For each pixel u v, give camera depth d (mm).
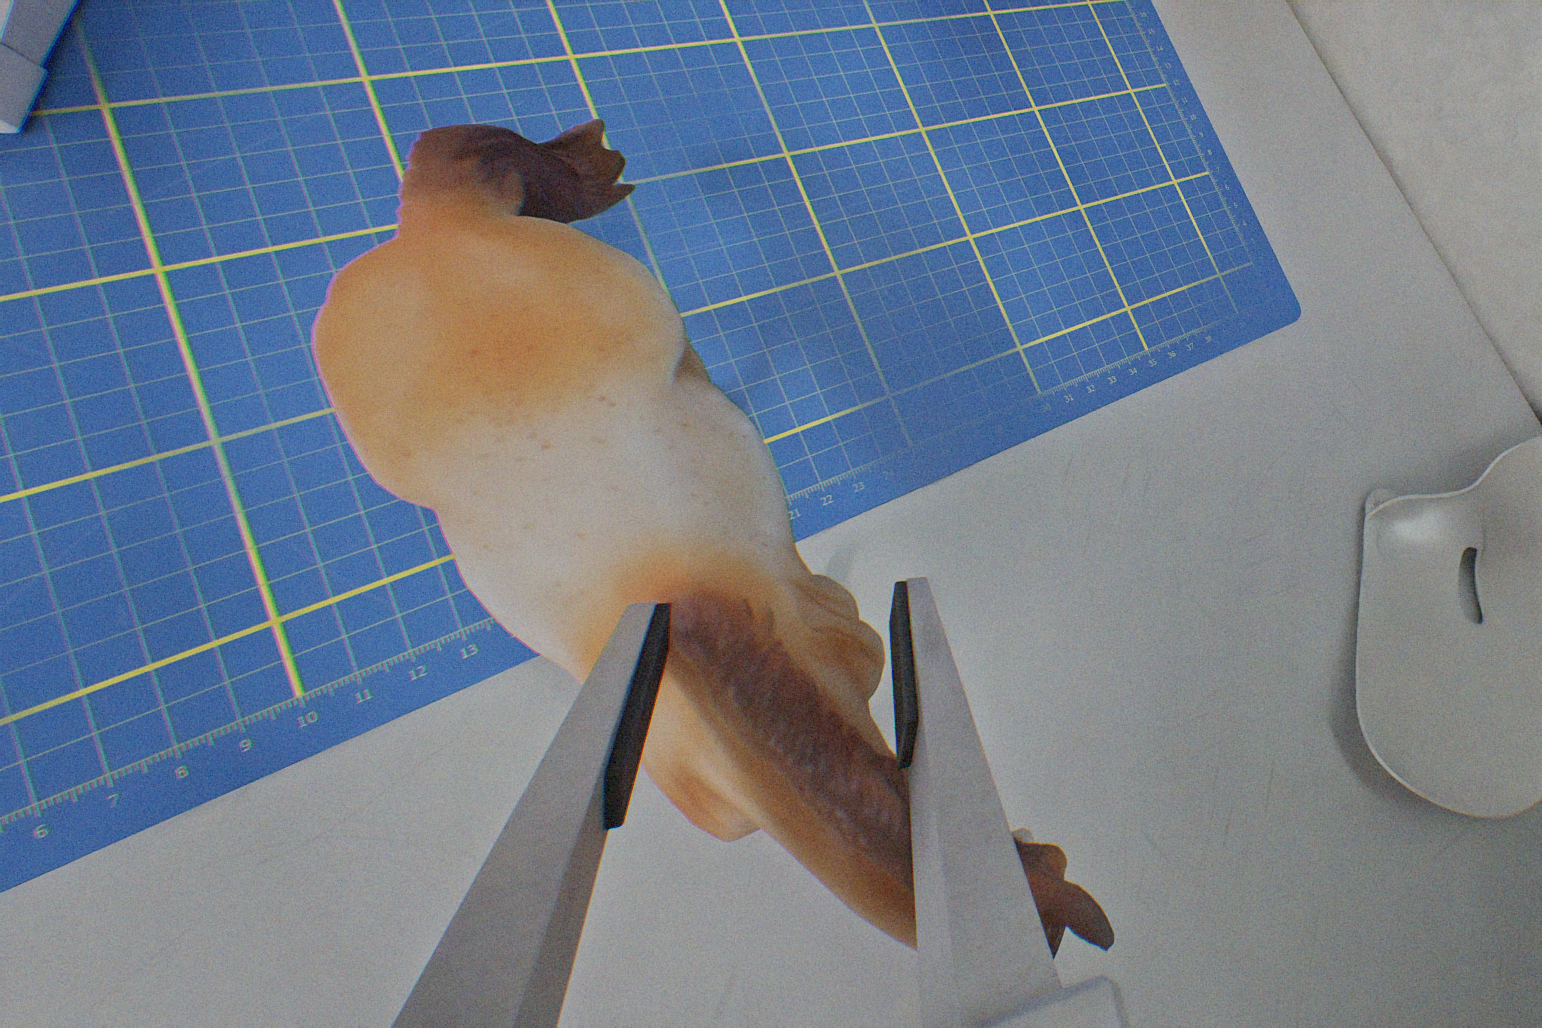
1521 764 315
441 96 235
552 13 257
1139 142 352
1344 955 284
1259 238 367
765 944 212
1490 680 341
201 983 168
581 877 89
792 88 286
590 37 260
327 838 183
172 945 168
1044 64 341
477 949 74
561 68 253
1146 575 294
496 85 243
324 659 189
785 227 270
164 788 172
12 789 163
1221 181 367
